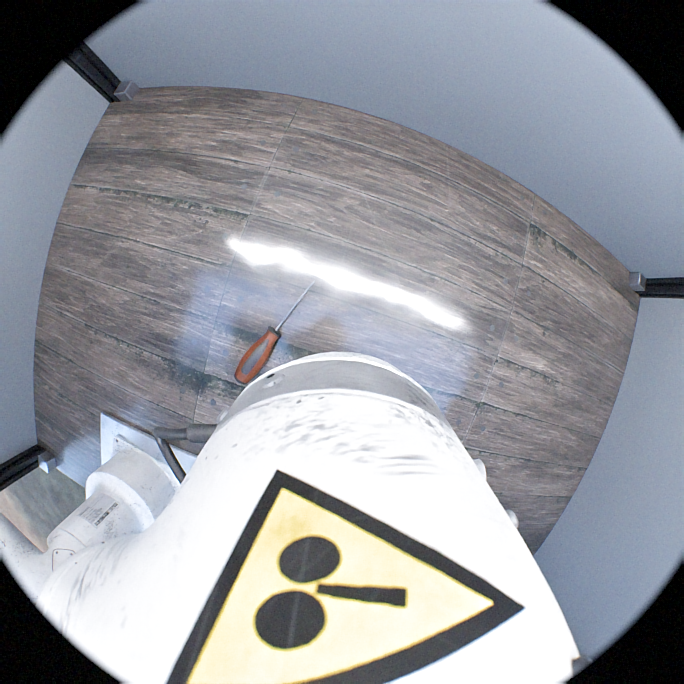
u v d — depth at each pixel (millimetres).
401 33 153
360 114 301
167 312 320
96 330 314
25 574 87
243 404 63
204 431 106
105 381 324
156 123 279
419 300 339
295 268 325
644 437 297
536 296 348
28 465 281
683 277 245
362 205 319
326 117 299
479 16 106
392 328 341
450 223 328
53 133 192
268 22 158
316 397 55
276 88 277
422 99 242
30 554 109
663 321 304
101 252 300
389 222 324
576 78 117
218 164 299
